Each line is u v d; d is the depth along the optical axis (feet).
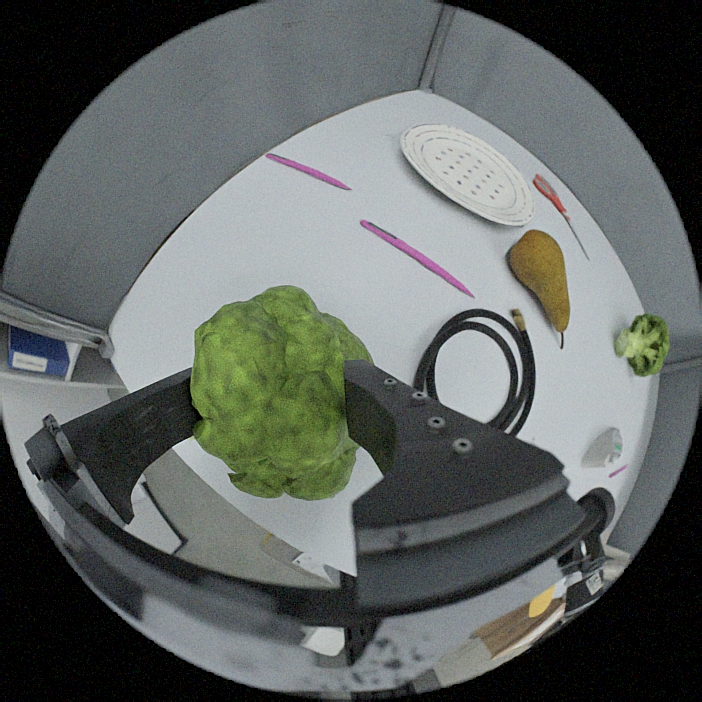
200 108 0.412
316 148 0.884
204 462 0.654
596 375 0.817
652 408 0.869
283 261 0.778
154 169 0.475
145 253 0.709
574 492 0.709
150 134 0.338
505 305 0.816
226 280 0.755
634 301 0.994
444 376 0.755
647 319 0.627
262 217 0.802
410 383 0.744
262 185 0.829
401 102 1.039
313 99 0.764
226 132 0.614
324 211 0.821
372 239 0.813
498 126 1.098
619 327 0.901
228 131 0.617
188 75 0.233
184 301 0.733
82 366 1.670
